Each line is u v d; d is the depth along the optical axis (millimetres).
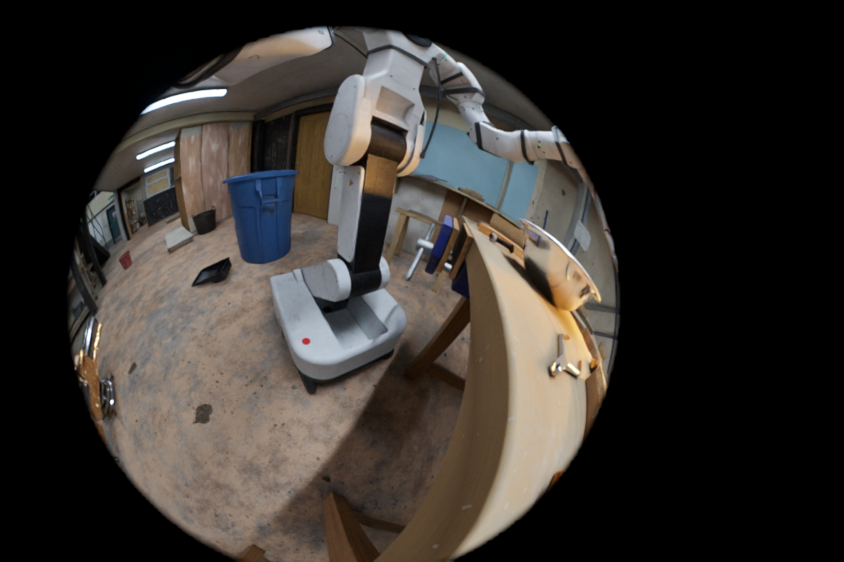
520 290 110
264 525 219
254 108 1266
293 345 567
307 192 2506
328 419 704
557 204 518
